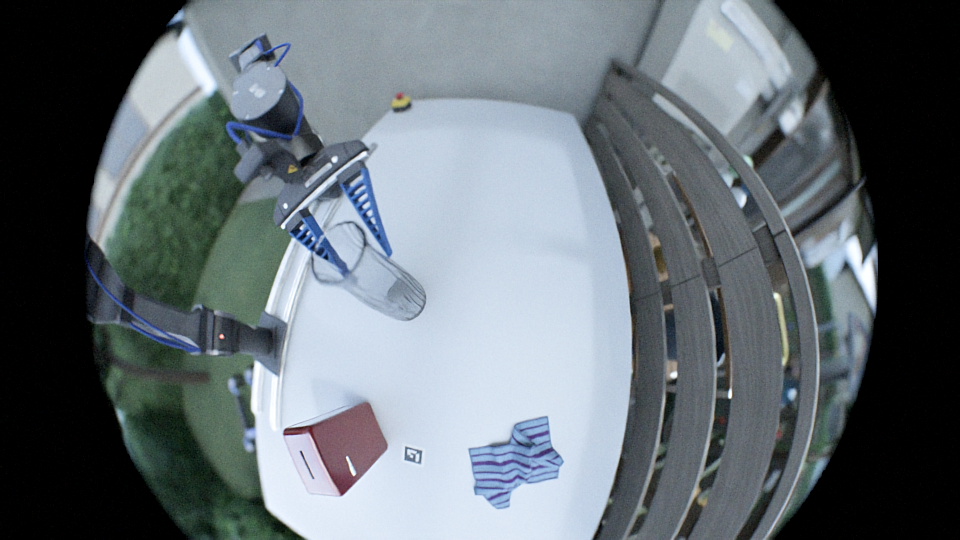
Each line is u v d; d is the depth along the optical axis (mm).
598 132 653
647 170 394
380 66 553
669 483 124
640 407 313
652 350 340
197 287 958
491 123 571
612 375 281
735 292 151
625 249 610
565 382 281
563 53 461
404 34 419
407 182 445
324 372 270
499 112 614
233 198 1473
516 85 657
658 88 258
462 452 234
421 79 649
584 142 556
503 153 495
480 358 299
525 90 675
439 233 386
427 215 404
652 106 308
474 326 319
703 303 221
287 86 67
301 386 251
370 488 184
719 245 191
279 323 273
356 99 707
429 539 139
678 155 269
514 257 369
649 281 397
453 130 547
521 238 385
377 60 519
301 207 160
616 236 397
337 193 405
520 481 196
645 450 233
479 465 222
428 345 304
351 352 291
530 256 370
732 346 137
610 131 559
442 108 630
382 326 313
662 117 286
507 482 192
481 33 434
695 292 246
